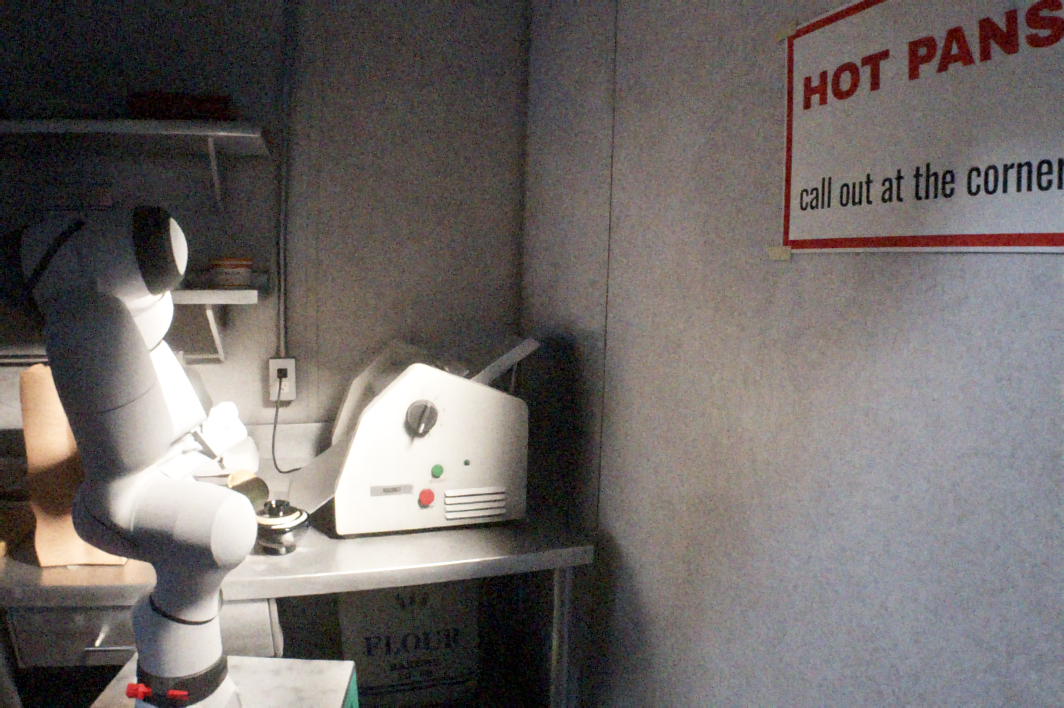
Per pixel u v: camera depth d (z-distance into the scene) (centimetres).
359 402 157.5
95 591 91.0
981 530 53.6
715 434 96.4
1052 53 44.9
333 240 170.0
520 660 197.4
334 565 108.5
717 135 94.3
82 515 66.2
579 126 146.1
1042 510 47.8
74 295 57.1
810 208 75.5
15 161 136.6
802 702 75.8
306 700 86.7
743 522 89.5
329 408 175.1
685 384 104.6
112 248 59.8
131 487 67.0
